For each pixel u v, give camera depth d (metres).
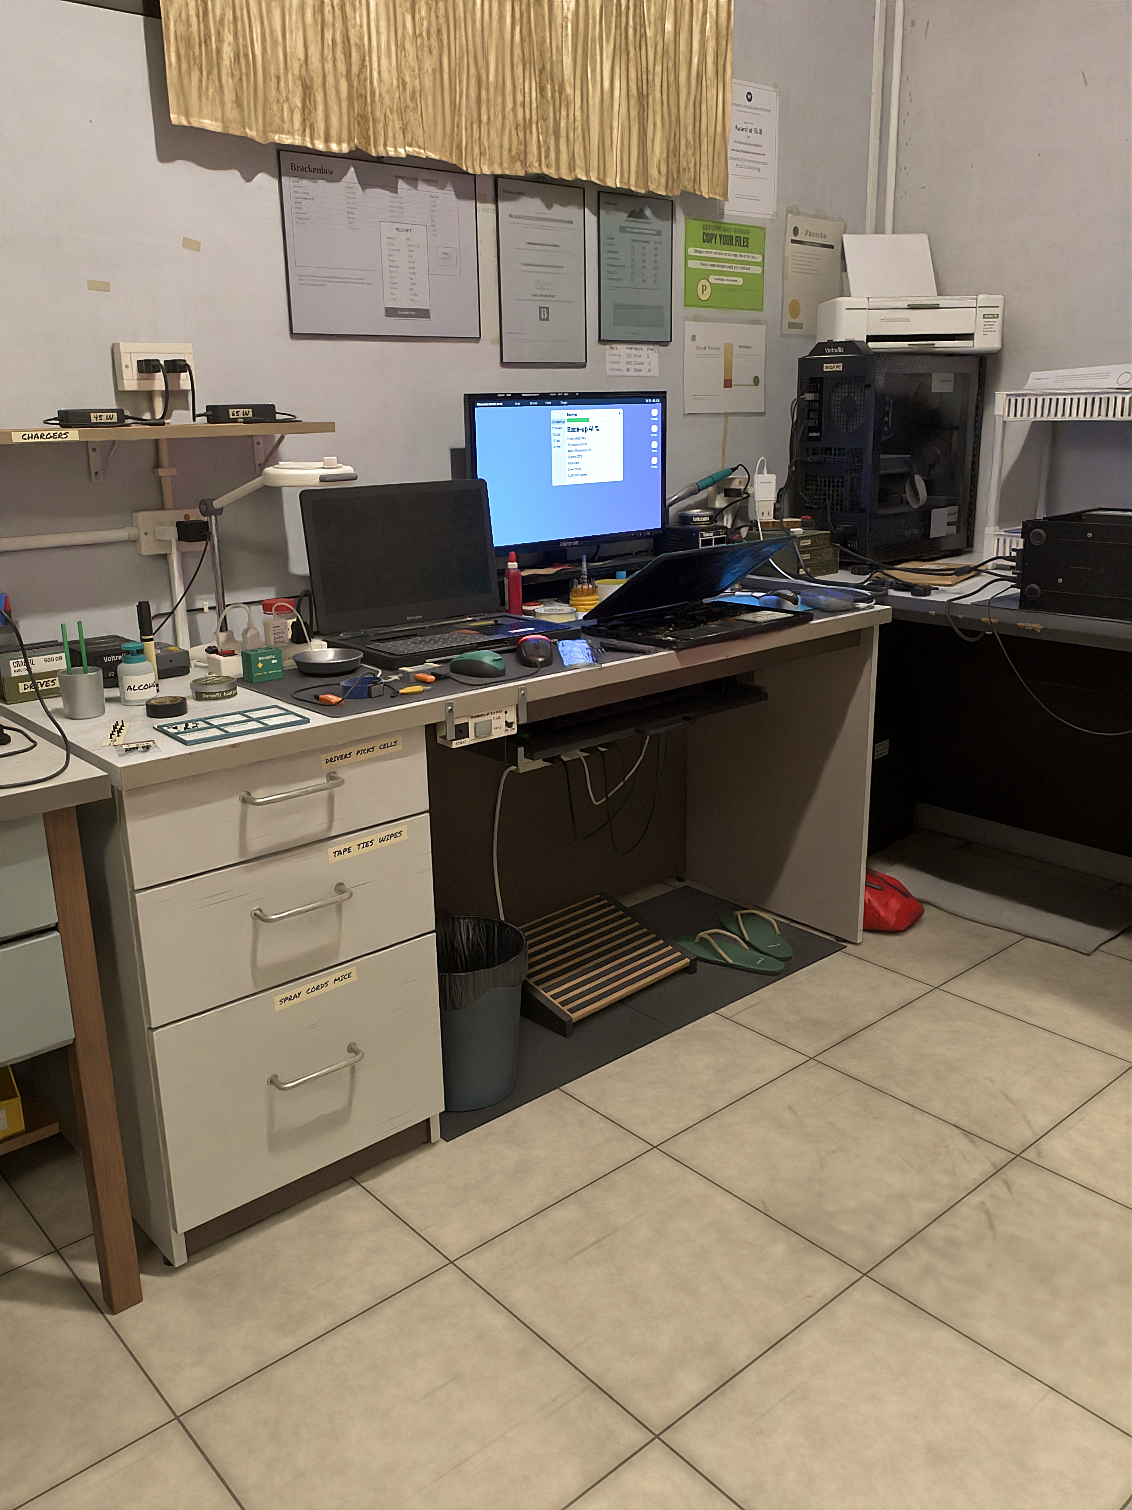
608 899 2.651
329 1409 1.448
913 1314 1.581
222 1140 1.659
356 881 1.721
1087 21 2.625
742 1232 1.742
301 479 1.731
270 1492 1.339
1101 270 2.705
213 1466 1.373
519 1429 1.415
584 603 2.421
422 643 1.988
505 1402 1.454
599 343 2.574
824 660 2.540
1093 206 2.691
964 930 2.706
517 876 2.615
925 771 3.247
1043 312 2.821
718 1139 1.961
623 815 2.796
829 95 2.887
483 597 2.282
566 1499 1.324
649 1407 1.443
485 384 2.403
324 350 2.162
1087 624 2.141
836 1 2.840
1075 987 2.438
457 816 2.472
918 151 2.974
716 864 2.900
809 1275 1.654
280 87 1.962
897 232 3.058
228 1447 1.398
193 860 1.548
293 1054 1.709
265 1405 1.456
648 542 2.786
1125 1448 1.375
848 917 2.627
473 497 2.253
